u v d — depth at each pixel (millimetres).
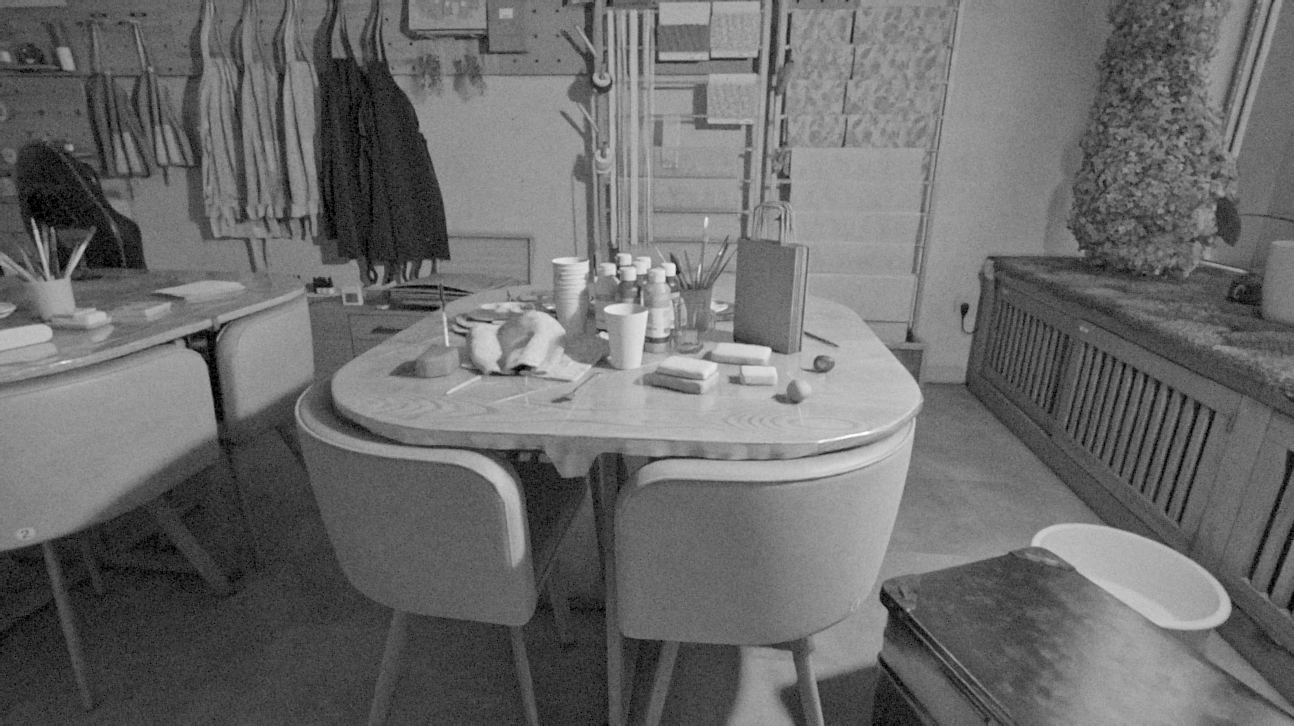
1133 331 1917
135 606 1625
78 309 1395
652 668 1443
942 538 1937
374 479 925
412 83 3027
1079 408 2198
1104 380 2055
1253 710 933
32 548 1790
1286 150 2761
